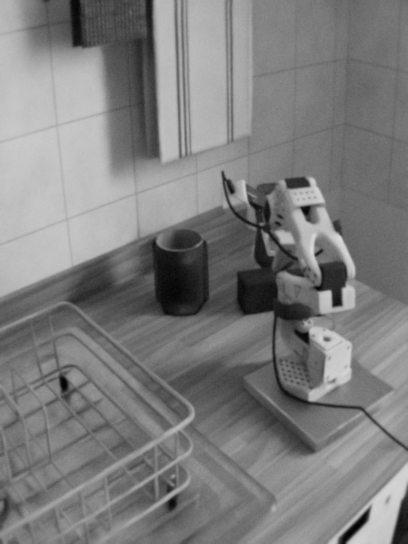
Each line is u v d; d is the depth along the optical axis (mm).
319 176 1483
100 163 1044
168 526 675
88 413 843
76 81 961
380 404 816
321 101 1400
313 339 811
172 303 1030
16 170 939
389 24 1291
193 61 1016
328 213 1557
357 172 1502
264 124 1293
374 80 1375
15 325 817
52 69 924
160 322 1026
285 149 1365
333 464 742
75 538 657
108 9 875
